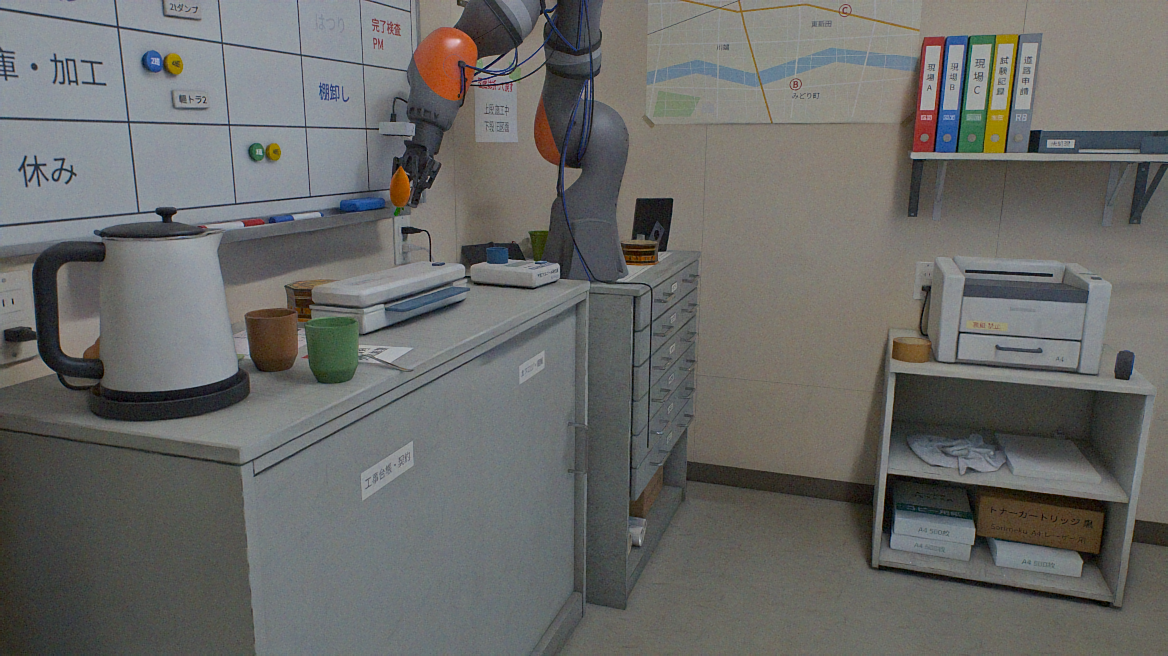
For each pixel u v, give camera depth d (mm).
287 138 1624
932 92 2366
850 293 2796
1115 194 2459
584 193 2140
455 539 1472
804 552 2580
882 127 2663
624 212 2981
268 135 1574
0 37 1092
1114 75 2445
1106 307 2186
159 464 973
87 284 1254
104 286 1014
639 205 2631
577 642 2108
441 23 2173
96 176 1238
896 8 2582
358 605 1195
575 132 2106
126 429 983
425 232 2178
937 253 2687
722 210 2872
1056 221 2565
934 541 2477
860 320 2803
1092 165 2507
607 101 2920
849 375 2851
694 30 2779
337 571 1139
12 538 1076
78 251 989
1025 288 2232
